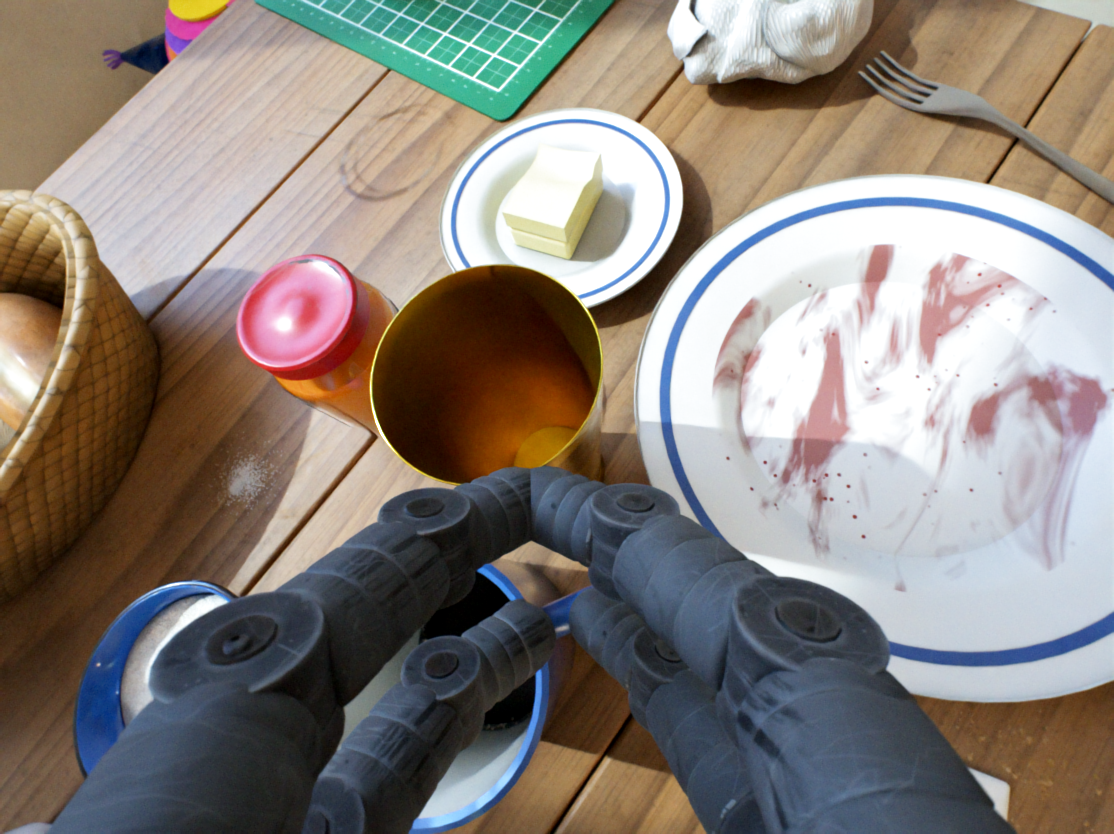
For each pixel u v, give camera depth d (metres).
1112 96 0.277
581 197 0.276
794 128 0.304
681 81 0.329
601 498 0.089
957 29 0.307
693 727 0.088
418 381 0.160
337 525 0.275
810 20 0.270
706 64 0.294
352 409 0.238
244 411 0.306
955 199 0.253
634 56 0.342
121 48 0.748
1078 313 0.231
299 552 0.273
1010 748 0.201
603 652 0.110
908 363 0.247
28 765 0.262
